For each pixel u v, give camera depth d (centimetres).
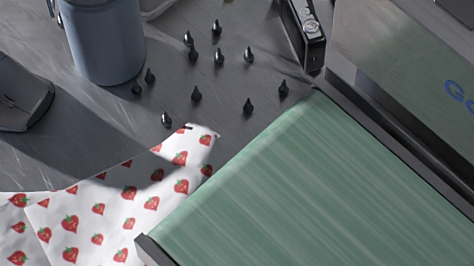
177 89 108.1
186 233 85.9
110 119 106.8
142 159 104.5
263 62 109.4
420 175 88.0
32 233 101.1
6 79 102.6
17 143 105.8
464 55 74.5
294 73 108.7
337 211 86.5
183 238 85.7
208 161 101.9
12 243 100.0
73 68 109.4
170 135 105.9
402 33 78.3
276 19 111.6
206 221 86.3
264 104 107.2
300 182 87.7
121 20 98.8
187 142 103.5
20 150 105.4
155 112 107.0
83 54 103.4
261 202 86.9
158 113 107.0
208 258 84.9
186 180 101.0
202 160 101.8
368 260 84.6
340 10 83.2
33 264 99.4
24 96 103.1
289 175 88.0
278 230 85.9
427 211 86.4
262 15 111.8
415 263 84.5
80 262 99.9
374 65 85.0
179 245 85.4
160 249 86.5
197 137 103.3
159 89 108.2
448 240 85.2
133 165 104.3
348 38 85.3
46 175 104.2
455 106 79.5
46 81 107.8
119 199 102.6
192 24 111.5
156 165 103.7
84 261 99.9
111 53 102.6
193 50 108.2
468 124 79.8
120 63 104.7
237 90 108.0
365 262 84.6
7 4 113.0
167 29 111.3
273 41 110.4
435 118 83.2
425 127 96.1
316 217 86.3
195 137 103.4
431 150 97.9
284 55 109.7
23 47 110.6
